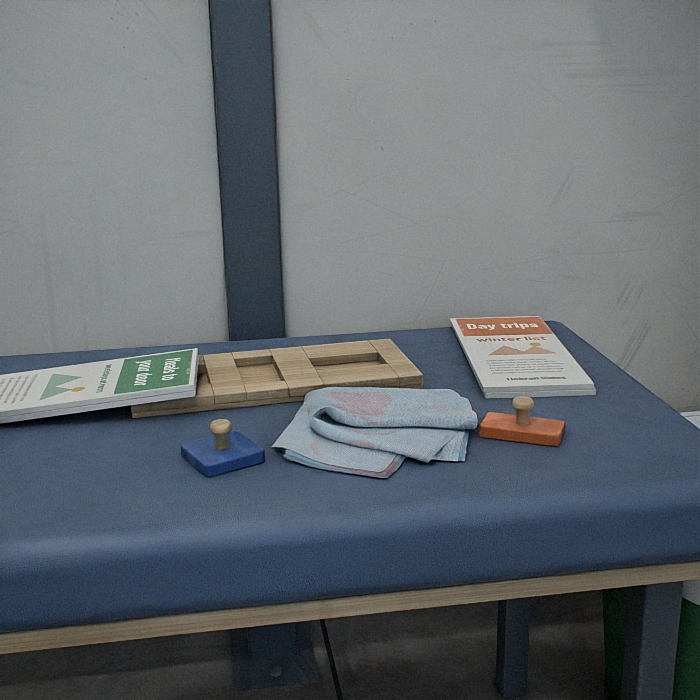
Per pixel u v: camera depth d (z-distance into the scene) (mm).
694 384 1202
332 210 1065
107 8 967
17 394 820
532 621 1285
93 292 1051
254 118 1009
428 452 709
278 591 643
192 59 994
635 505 668
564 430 756
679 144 1104
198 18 983
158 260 1051
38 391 821
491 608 1315
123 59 984
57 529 628
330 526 638
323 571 643
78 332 1062
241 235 1044
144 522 635
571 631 1263
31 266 1032
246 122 1009
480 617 1296
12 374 871
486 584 678
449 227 1091
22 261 1029
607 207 1113
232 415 809
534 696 1142
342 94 1028
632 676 768
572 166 1092
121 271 1049
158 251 1048
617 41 1057
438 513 649
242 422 794
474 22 1027
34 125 990
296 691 1158
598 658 1208
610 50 1059
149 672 1198
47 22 962
